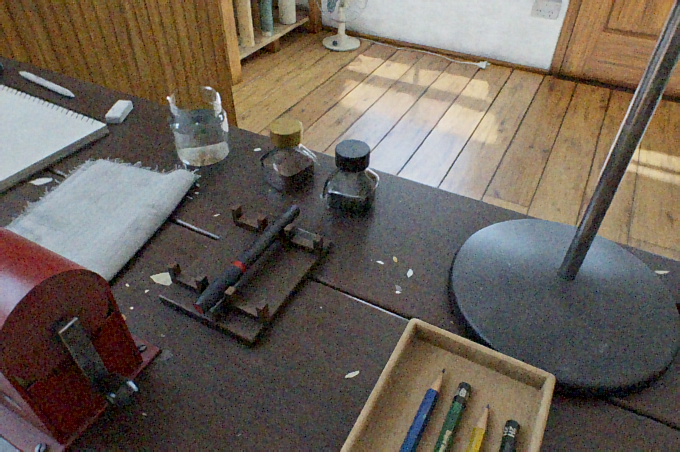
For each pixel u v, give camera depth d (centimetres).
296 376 33.5
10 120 57.4
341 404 32.0
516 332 34.2
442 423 30.6
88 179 49.6
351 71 241.1
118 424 30.9
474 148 188.7
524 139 194.1
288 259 40.9
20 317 24.1
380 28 267.7
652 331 34.3
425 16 252.1
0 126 56.3
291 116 206.8
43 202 47.0
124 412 31.5
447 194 49.0
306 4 280.4
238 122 202.7
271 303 37.3
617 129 200.3
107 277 39.4
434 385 31.8
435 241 43.8
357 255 42.4
